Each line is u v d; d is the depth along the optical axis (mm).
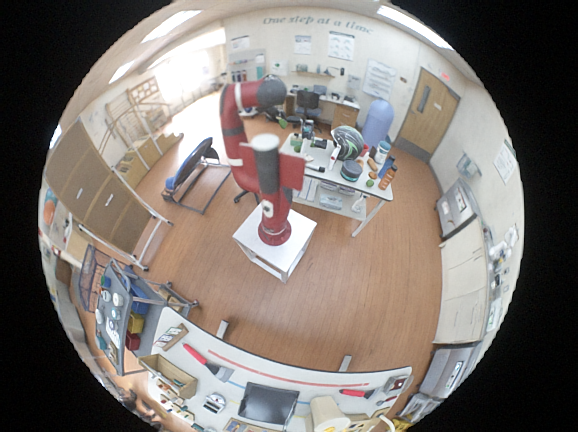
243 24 1044
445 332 638
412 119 1845
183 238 1585
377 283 1303
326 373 430
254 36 1359
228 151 562
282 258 853
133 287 724
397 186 1974
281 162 486
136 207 1227
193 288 1307
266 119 2819
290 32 1214
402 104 1722
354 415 213
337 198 1398
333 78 1936
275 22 1009
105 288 453
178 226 1666
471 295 502
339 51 1366
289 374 440
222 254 1499
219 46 3508
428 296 1119
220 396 329
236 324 1155
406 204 1799
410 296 1172
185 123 3396
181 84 3683
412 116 1792
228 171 2110
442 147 1773
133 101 2180
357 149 950
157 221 1708
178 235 1604
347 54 1366
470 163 813
